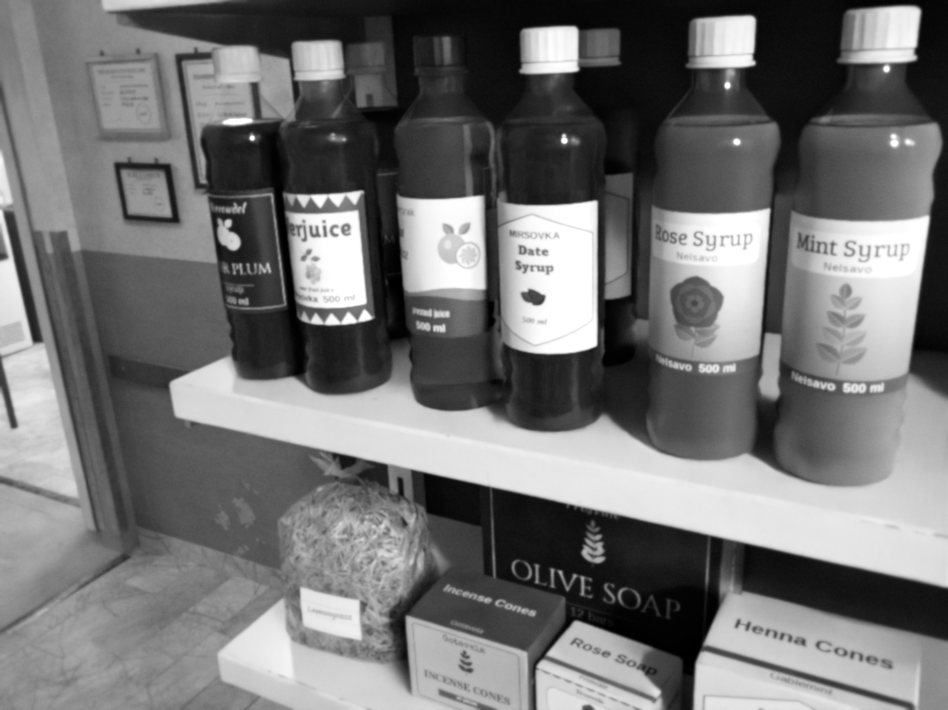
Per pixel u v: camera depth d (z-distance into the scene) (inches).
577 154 18.15
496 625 24.22
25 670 108.71
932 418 20.34
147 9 20.96
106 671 107.85
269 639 28.71
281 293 23.73
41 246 118.93
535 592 25.61
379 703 25.65
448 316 20.78
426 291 20.71
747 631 21.40
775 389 22.43
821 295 16.24
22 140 113.86
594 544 26.35
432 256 20.34
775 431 18.20
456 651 24.36
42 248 118.97
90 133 111.72
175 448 124.18
